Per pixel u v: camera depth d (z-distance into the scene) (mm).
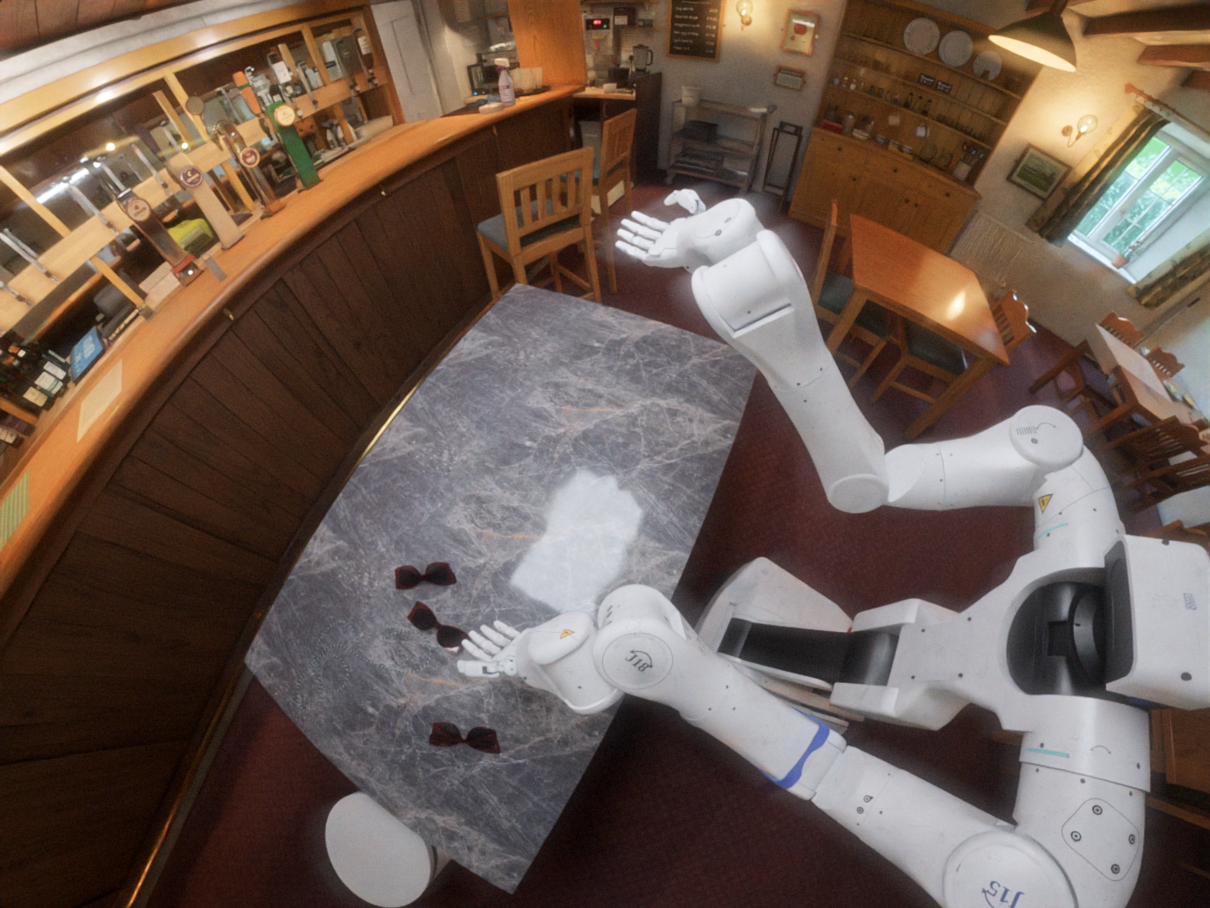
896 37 1368
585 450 864
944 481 360
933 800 201
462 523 783
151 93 750
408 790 505
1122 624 122
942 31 1174
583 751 563
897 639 516
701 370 974
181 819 722
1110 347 1138
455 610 692
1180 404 937
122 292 1037
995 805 773
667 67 2346
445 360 1017
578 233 1405
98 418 500
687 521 778
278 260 886
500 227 1346
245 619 1147
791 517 1509
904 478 403
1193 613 84
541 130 1756
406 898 445
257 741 989
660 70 2393
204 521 911
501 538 767
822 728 330
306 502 1393
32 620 365
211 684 973
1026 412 292
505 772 539
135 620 664
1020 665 216
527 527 779
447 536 769
